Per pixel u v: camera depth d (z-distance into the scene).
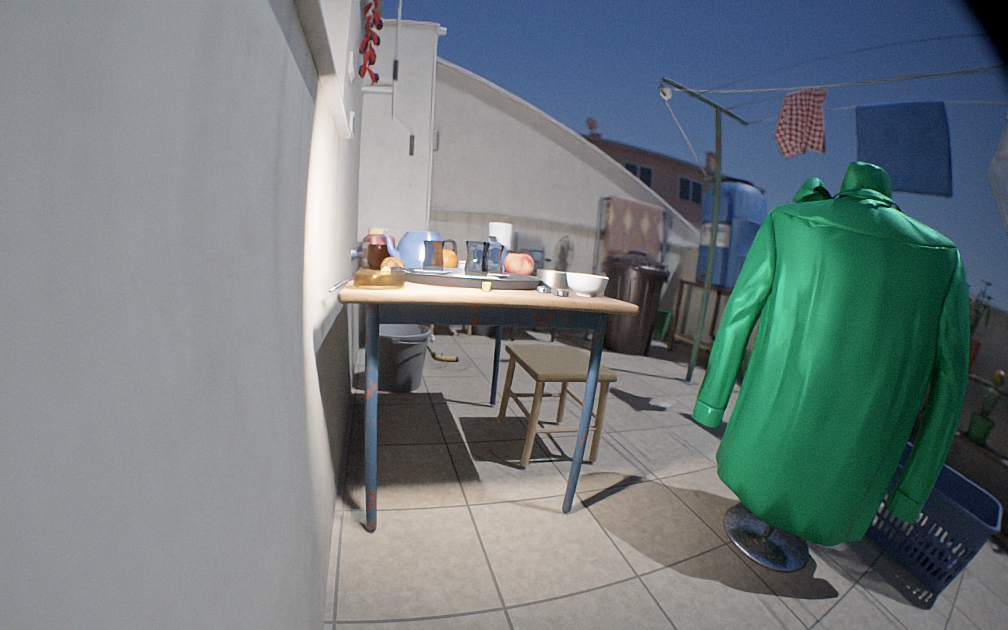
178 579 0.152
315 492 0.614
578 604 0.609
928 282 0.263
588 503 0.920
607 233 2.614
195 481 0.190
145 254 0.137
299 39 0.330
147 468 0.141
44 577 0.066
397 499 0.934
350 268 1.492
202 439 0.205
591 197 2.744
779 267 0.582
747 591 0.550
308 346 0.588
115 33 0.073
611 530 0.811
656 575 0.654
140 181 0.123
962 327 0.212
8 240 0.058
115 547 0.107
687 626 0.511
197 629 0.158
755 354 0.701
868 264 0.372
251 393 0.305
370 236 1.166
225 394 0.246
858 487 0.422
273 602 0.309
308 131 0.471
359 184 1.813
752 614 0.490
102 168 0.095
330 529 0.769
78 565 0.083
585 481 1.021
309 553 0.516
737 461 0.715
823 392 0.496
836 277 0.443
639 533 0.791
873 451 0.396
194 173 0.172
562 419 1.368
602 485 0.998
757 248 0.641
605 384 1.021
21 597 0.054
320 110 0.541
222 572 0.209
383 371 1.601
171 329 0.168
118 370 0.122
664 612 0.556
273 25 0.237
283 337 0.422
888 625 0.290
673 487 0.965
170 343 0.168
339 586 0.650
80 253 0.093
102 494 0.106
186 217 0.172
